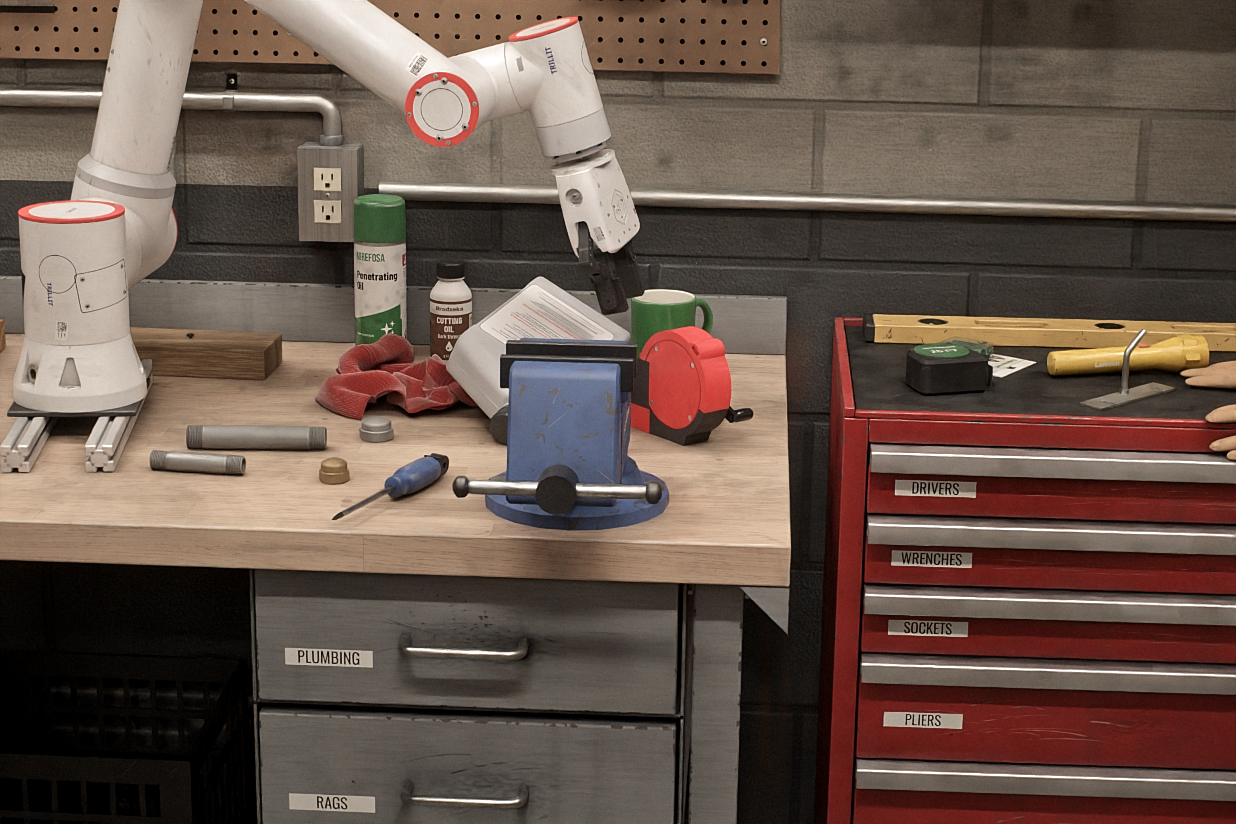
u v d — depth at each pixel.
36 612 3.254
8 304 3.120
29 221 2.618
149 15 2.688
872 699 2.754
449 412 2.803
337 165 3.008
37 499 2.466
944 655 2.741
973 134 3.008
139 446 2.652
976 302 3.066
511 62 2.627
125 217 2.720
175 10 2.693
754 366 3.026
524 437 2.272
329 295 3.093
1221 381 2.778
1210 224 3.022
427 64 2.542
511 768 2.477
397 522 2.413
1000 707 2.748
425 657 2.408
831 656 2.814
